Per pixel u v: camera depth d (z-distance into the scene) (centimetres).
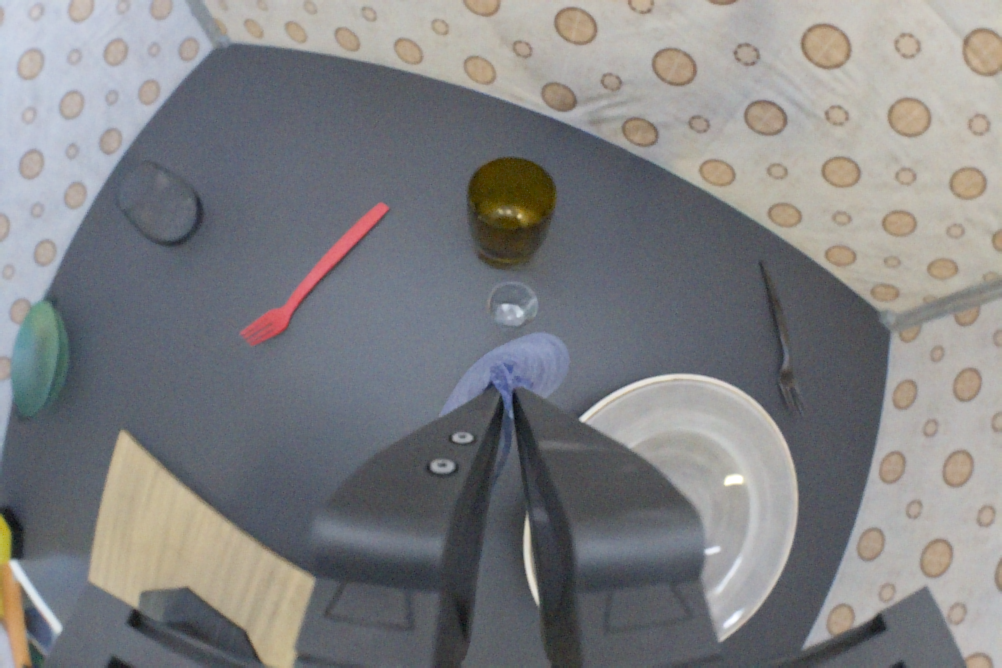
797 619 32.5
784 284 41.0
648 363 37.9
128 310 35.3
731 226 42.1
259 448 33.7
